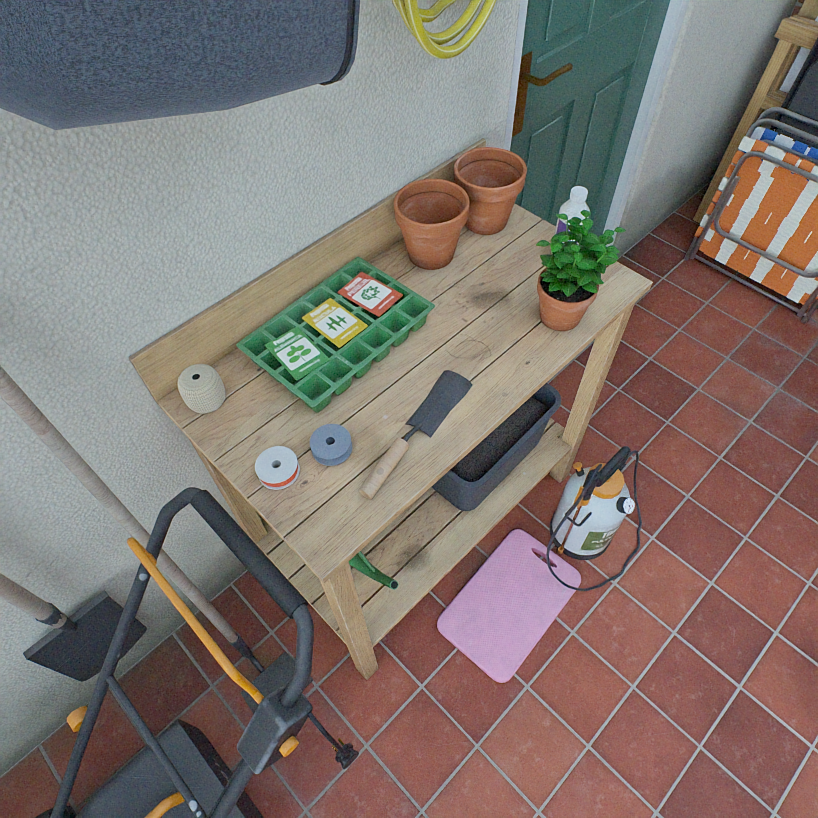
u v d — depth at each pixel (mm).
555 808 1503
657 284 2513
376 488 1029
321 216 1208
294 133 1047
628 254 2615
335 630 1544
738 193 2305
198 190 980
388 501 1038
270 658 1710
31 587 1238
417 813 1502
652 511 1944
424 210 1349
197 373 1109
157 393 1155
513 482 1762
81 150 819
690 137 2380
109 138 835
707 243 2481
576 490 1679
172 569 1288
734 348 2314
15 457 1029
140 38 552
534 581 1794
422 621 1762
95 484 1057
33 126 762
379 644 1728
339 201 1220
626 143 2121
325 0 659
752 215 2308
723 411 2154
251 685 802
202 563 1653
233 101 666
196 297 1104
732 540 1885
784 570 1829
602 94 1821
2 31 499
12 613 1243
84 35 523
